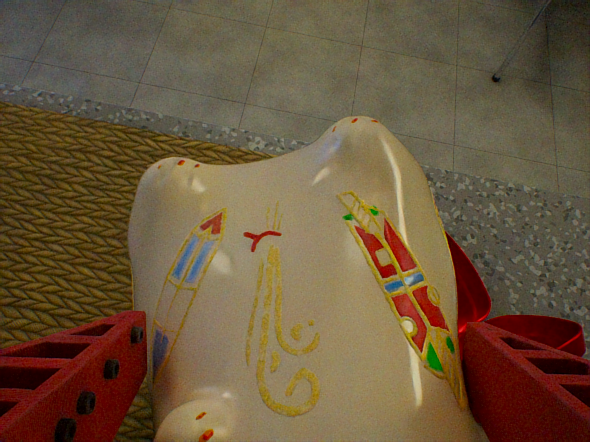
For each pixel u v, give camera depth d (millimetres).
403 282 99
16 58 1347
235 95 1368
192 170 118
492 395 88
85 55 1375
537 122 1437
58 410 64
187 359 96
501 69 1451
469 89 1464
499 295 213
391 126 1377
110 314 191
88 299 193
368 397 84
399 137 1364
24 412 57
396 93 1429
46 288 193
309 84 1411
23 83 1315
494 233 226
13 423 54
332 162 112
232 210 111
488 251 222
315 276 98
